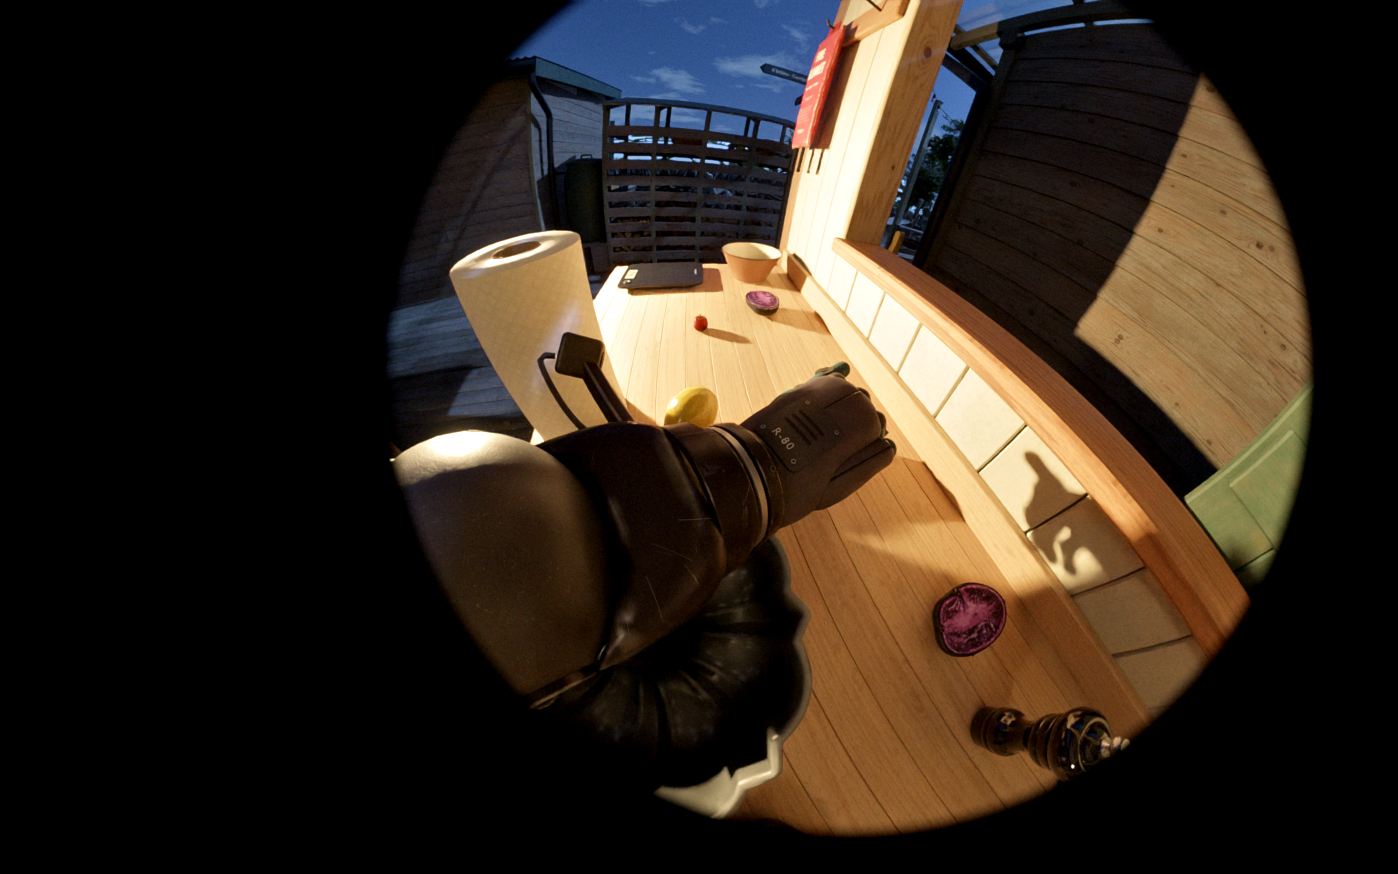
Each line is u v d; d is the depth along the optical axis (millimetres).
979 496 290
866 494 313
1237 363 298
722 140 1893
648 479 66
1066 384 265
